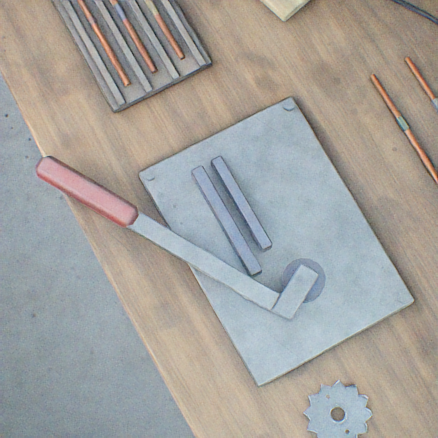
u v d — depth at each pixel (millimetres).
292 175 1303
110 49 1334
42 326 2144
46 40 1357
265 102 1340
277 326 1254
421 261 1291
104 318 2151
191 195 1294
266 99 1341
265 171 1304
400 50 1364
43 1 1372
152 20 1354
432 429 1237
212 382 1247
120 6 1350
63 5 1352
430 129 1336
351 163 1322
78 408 2102
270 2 1361
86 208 1299
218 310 1258
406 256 1292
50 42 1356
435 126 1337
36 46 1354
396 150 1327
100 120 1329
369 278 1271
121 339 2141
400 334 1266
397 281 1271
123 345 2138
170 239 1252
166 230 1255
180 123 1330
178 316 1267
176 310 1269
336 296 1265
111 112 1332
